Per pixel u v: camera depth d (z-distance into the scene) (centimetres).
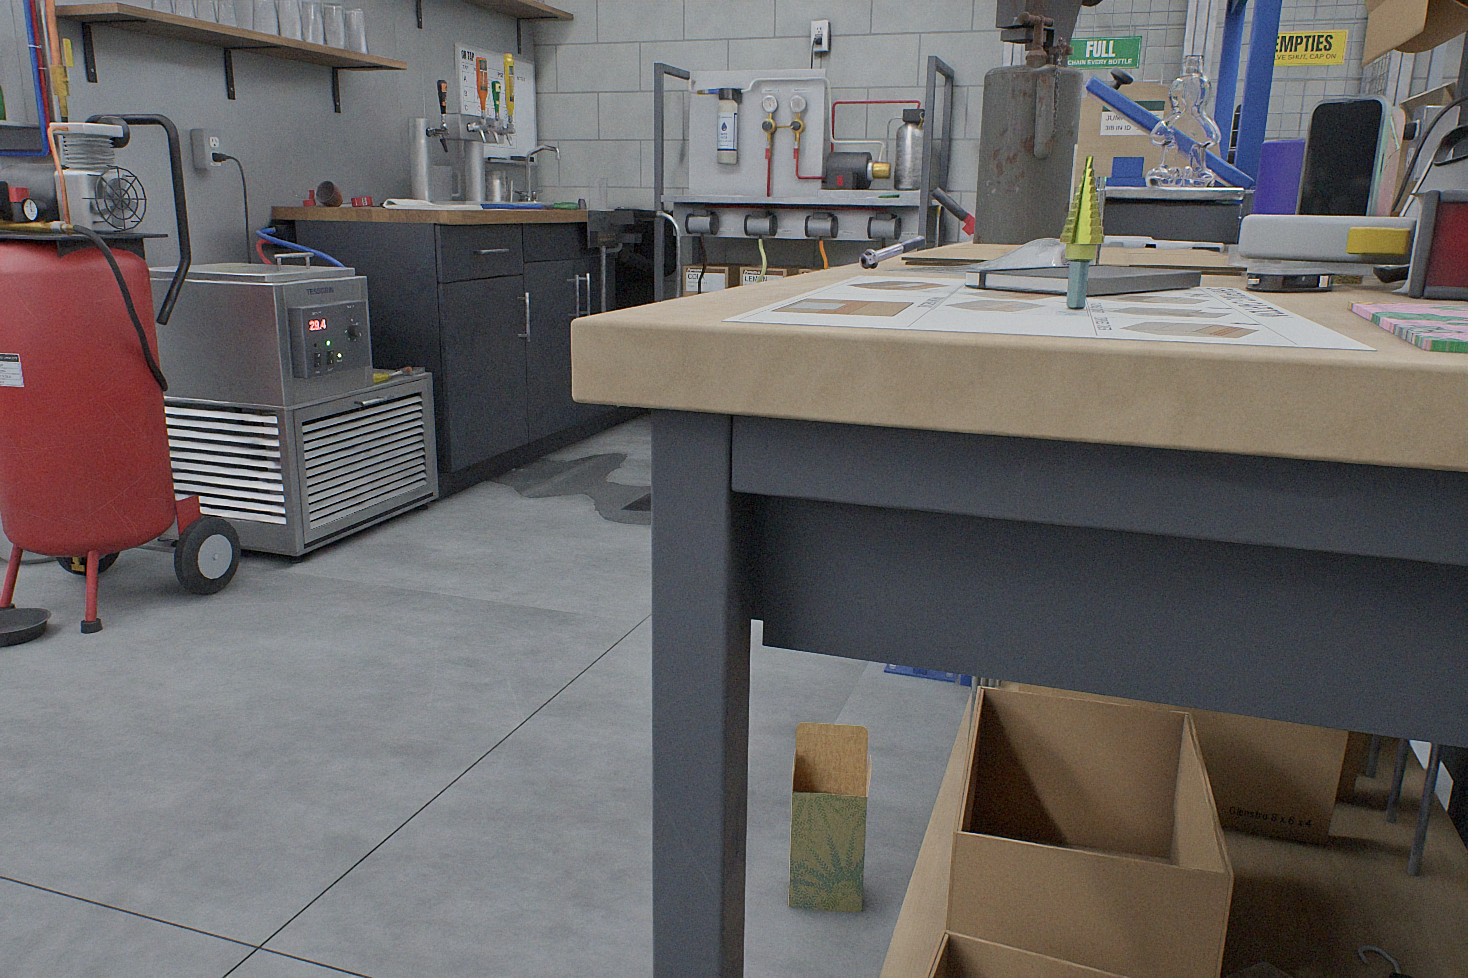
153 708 212.3
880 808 181.2
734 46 469.0
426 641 246.6
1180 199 150.3
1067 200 138.9
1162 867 103.1
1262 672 49.0
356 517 315.6
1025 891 107.4
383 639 247.3
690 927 57.4
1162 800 137.7
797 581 55.3
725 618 52.6
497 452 381.0
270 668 231.1
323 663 234.0
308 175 368.9
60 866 162.0
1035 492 46.4
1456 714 46.9
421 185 400.6
